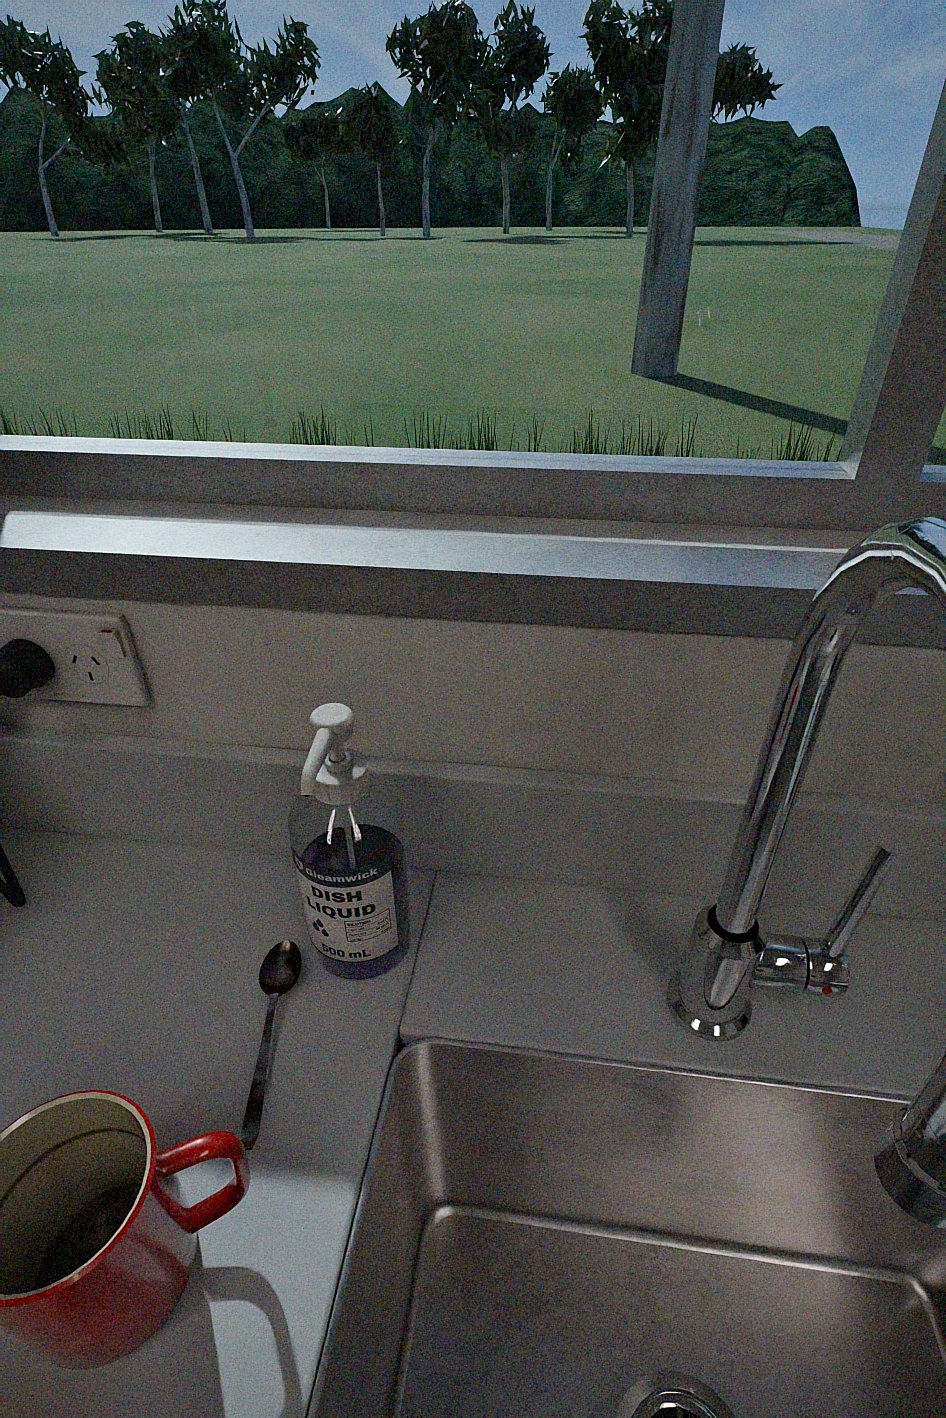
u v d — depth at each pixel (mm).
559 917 538
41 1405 320
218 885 565
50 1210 358
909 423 454
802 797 497
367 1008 478
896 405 450
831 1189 487
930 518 221
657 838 523
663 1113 466
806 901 538
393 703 510
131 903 551
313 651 494
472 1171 541
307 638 489
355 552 465
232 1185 360
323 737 394
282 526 509
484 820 536
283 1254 365
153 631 503
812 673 318
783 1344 502
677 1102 457
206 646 504
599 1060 447
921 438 458
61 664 518
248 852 594
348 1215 380
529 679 483
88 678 522
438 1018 471
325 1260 363
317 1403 320
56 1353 307
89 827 602
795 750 343
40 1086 436
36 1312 278
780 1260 541
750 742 487
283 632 488
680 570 440
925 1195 193
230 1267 361
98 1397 322
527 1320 514
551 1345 502
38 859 589
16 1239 338
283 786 545
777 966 430
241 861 586
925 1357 496
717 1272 536
